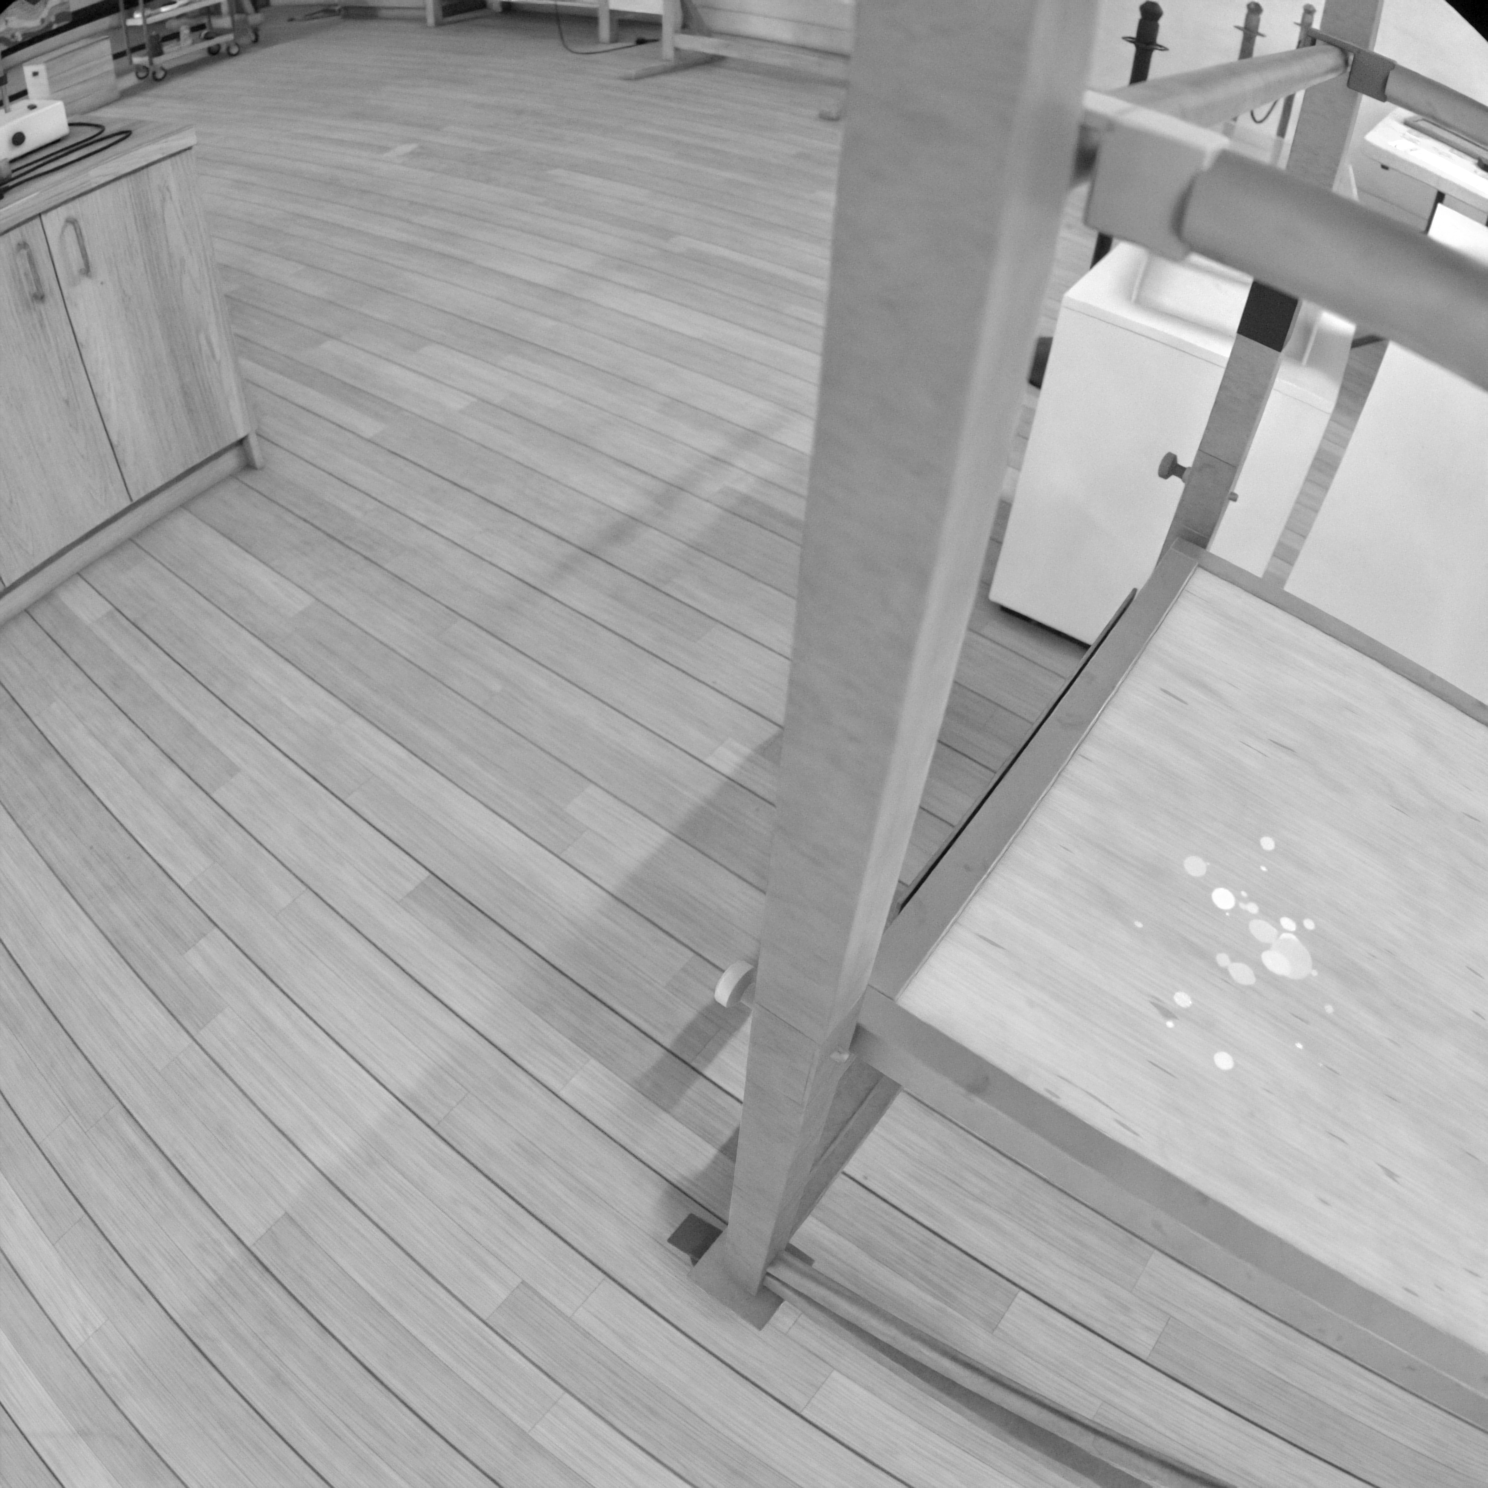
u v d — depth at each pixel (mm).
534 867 1409
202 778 1483
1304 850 678
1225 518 1408
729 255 2740
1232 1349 1002
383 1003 1265
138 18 4662
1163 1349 1008
